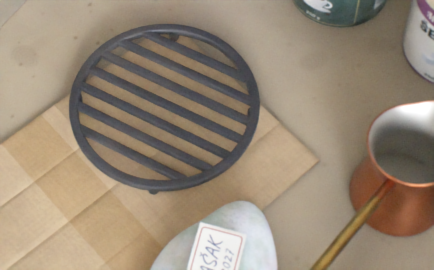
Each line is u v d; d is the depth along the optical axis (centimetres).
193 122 98.8
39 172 98.3
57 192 97.0
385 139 91.9
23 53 106.4
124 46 103.6
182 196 96.1
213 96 101.8
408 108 89.9
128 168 98.0
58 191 97.1
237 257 87.1
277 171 97.0
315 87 102.3
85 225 95.1
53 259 93.4
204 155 98.3
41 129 100.8
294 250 93.1
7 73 105.1
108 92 102.7
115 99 100.1
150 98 100.0
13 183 97.8
